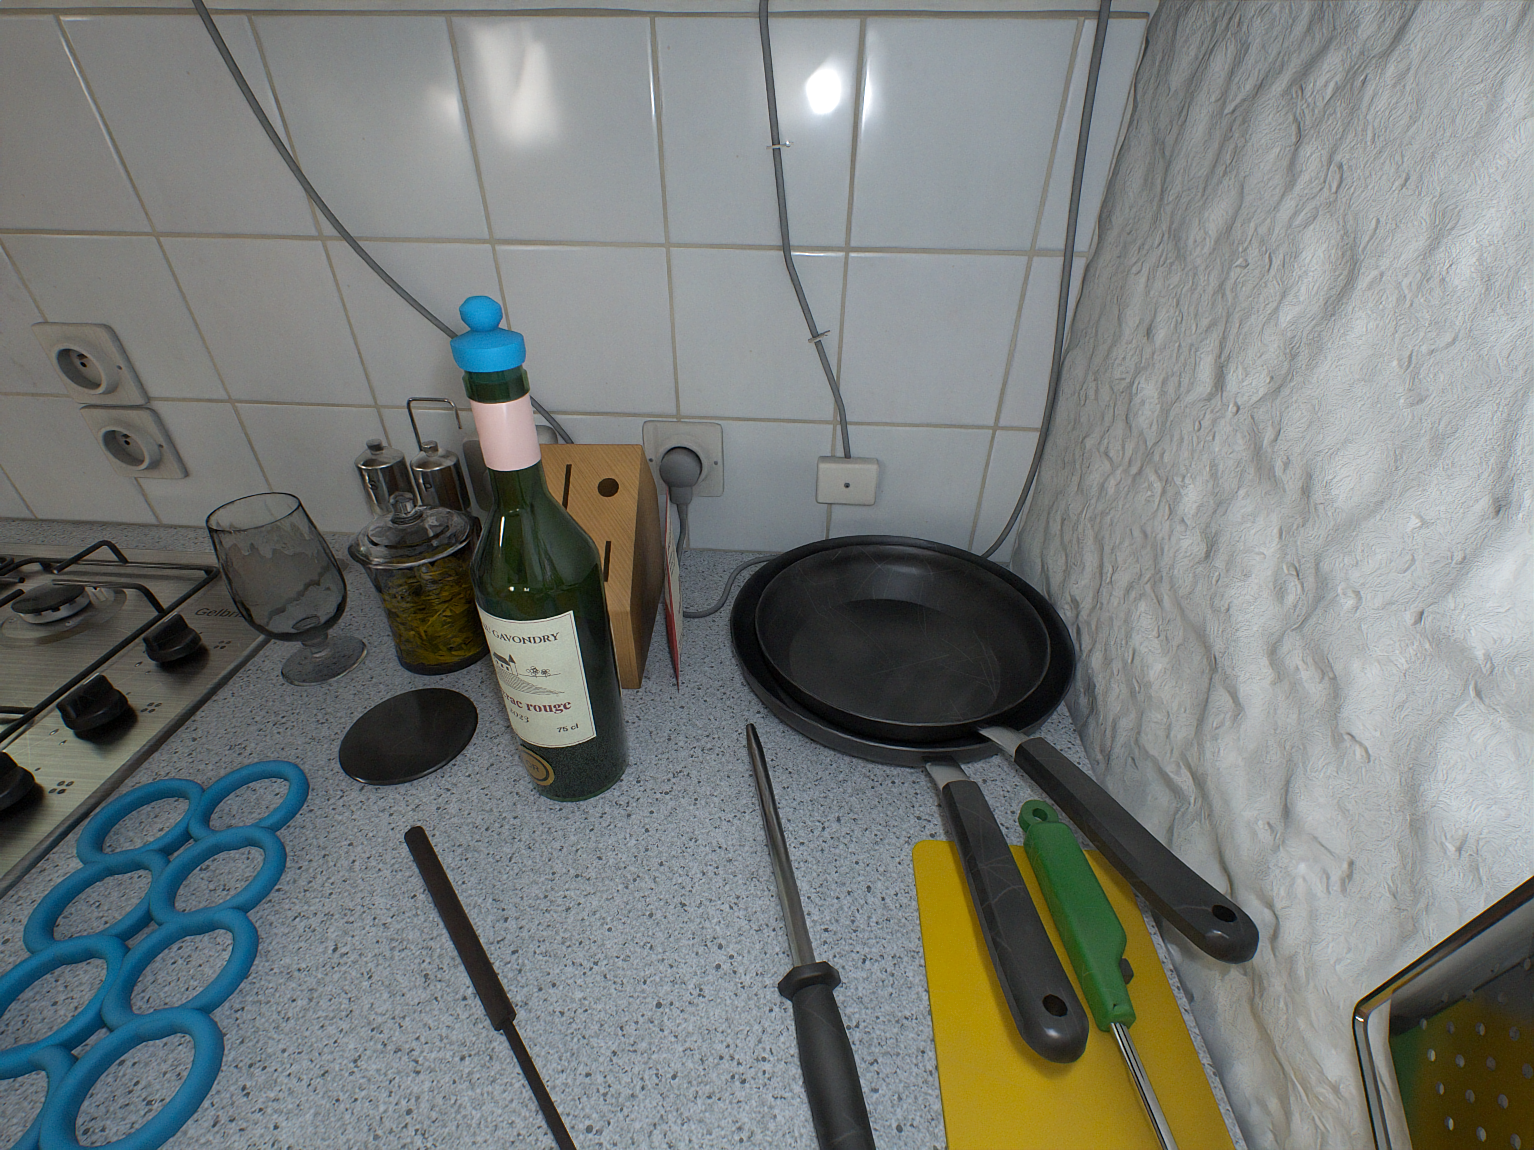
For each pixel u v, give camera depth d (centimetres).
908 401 64.0
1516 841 21.3
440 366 65.3
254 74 53.0
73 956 38.0
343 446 70.9
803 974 35.5
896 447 66.7
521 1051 34.0
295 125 54.8
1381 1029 25.6
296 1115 32.7
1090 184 53.3
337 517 76.0
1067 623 58.5
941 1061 34.5
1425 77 25.7
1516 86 22.3
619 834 45.6
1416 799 24.8
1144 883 33.7
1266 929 32.5
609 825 46.1
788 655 59.2
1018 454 66.3
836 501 68.1
